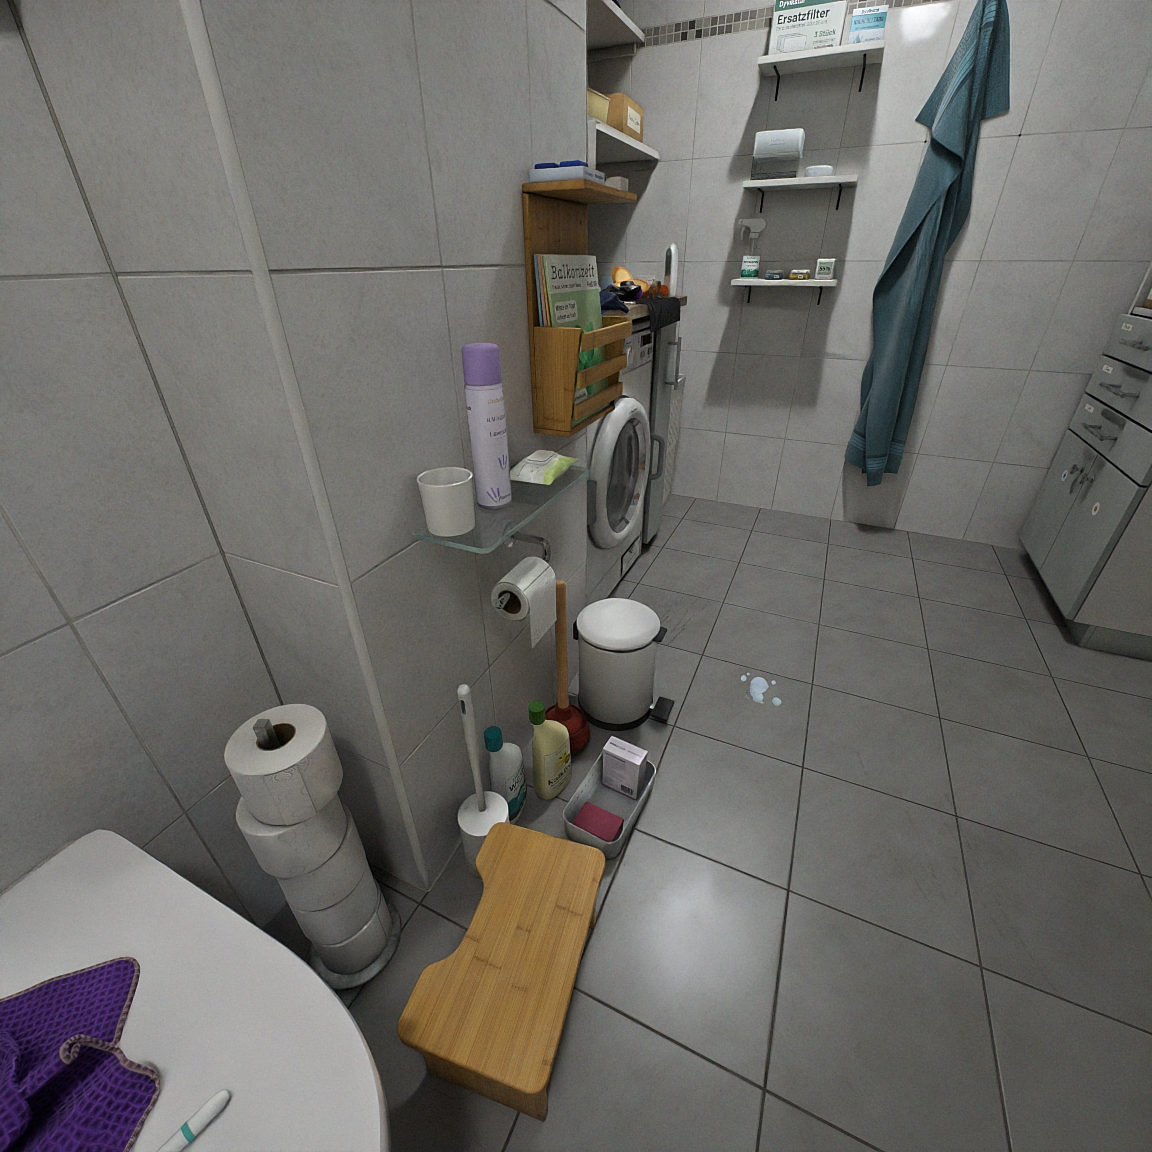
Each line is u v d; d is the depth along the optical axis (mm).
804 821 1092
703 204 2010
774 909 944
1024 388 1861
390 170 573
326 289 534
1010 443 1952
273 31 437
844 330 2008
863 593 1833
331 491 592
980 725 1310
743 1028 796
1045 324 1760
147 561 639
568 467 898
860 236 1858
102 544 593
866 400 2033
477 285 748
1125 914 925
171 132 440
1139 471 1353
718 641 1611
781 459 2325
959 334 1868
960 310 1837
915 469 2123
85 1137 361
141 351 588
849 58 1605
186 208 471
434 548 783
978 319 1827
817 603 1782
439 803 949
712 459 2455
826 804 1125
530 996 681
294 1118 388
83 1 417
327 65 485
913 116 1664
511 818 1074
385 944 883
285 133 464
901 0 1560
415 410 687
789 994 833
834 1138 693
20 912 512
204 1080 406
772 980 850
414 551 743
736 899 960
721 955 882
